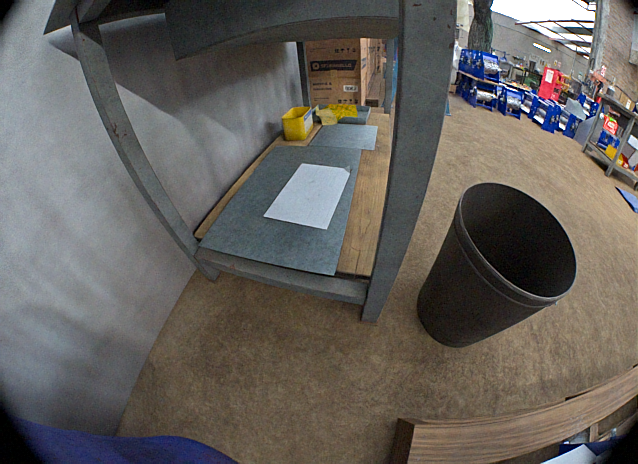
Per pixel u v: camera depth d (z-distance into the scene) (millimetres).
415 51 128
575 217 693
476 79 1842
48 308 179
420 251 703
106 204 353
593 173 1017
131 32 275
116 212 385
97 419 194
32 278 152
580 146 1498
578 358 268
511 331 435
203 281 674
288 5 249
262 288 651
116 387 305
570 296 432
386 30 419
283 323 564
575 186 890
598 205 720
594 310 343
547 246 315
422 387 395
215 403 385
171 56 430
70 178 248
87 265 301
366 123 1120
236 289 650
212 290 648
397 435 301
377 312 480
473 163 1105
